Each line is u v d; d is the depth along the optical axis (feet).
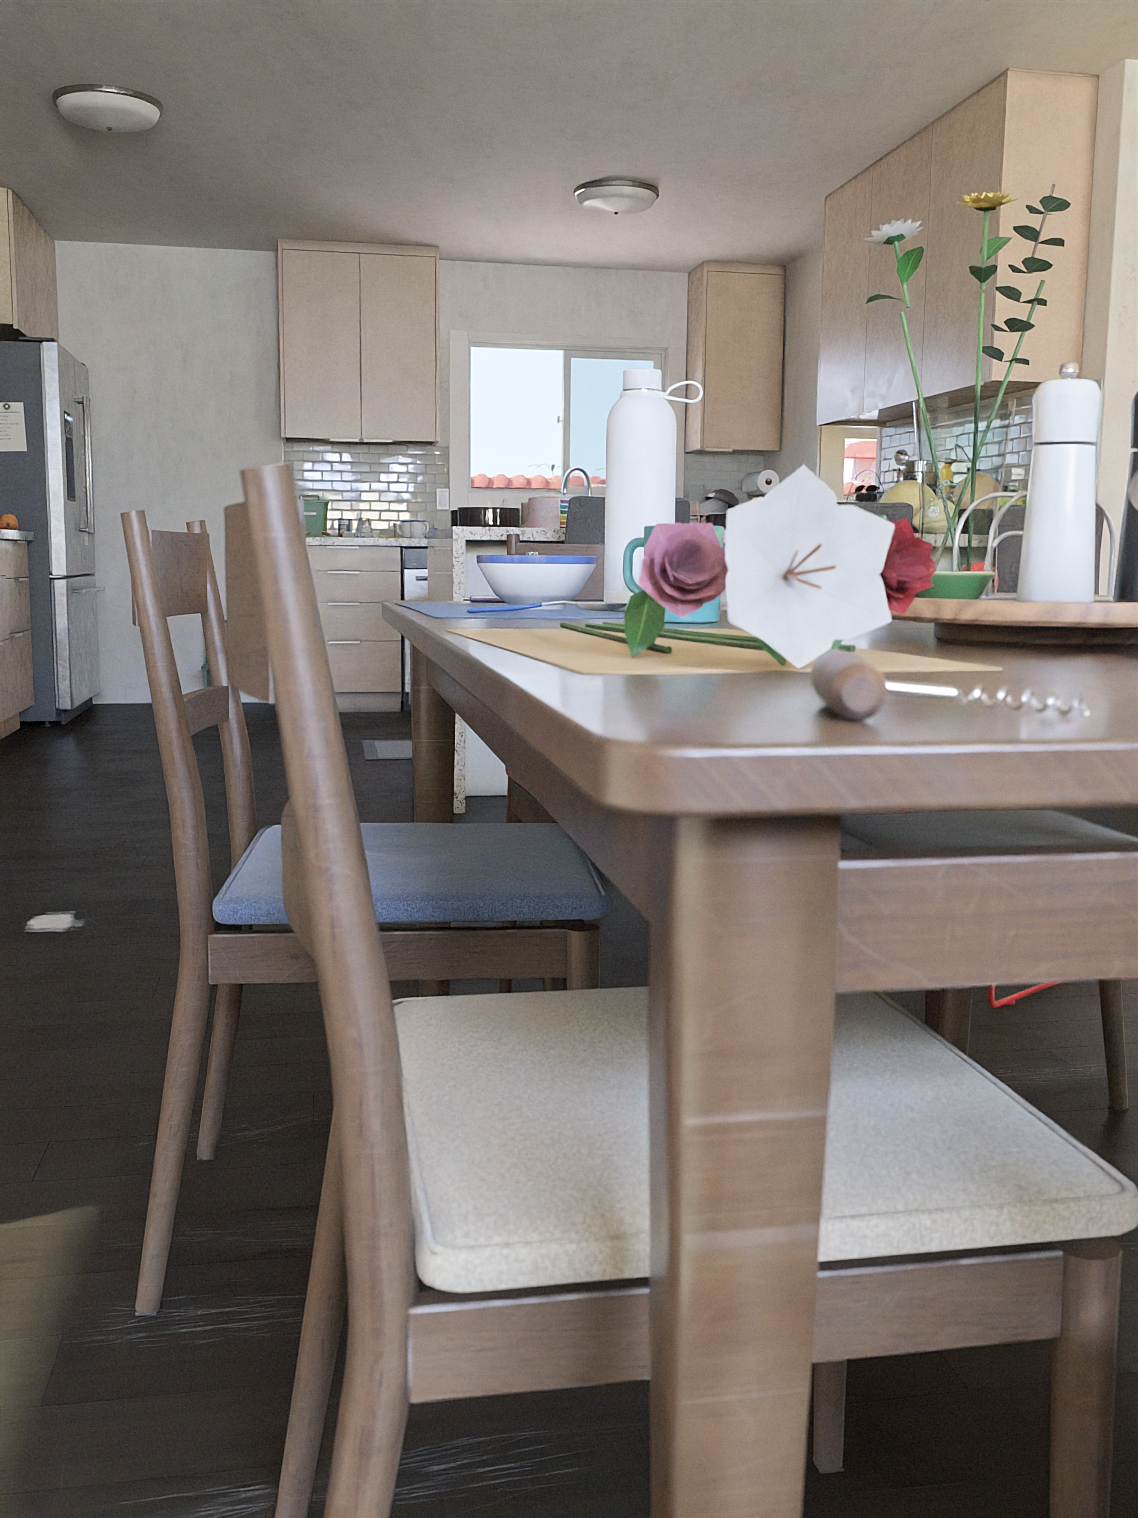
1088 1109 6.841
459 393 25.249
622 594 5.400
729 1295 1.815
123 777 16.677
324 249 23.493
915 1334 2.586
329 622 23.479
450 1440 4.219
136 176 19.617
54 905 10.577
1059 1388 2.661
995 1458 4.164
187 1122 4.836
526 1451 4.171
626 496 5.343
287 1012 8.159
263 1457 4.130
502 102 16.255
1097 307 15.221
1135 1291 5.131
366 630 23.613
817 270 23.557
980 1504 3.959
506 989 8.506
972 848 1.915
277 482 2.171
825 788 1.593
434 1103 2.954
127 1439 4.207
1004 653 3.211
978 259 15.633
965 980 1.876
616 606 5.191
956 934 1.864
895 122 16.828
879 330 18.372
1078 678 2.527
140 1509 3.899
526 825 6.038
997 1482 4.055
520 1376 2.449
